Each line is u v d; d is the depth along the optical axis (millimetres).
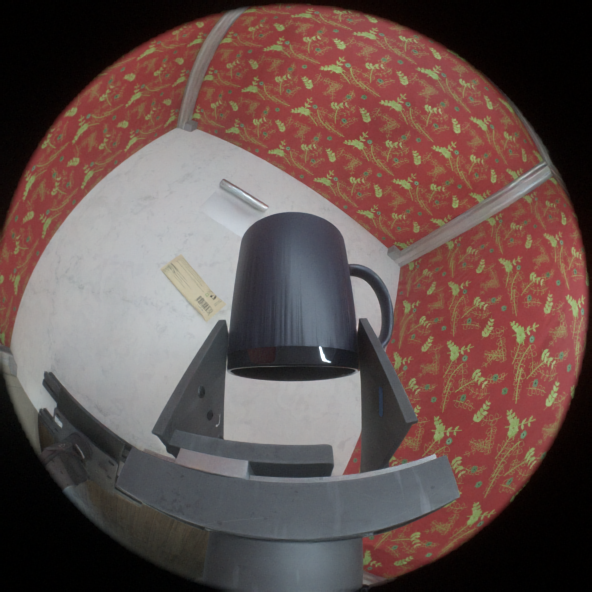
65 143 133
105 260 370
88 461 173
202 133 592
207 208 513
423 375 451
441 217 563
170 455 320
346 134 483
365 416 97
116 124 273
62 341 270
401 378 512
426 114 313
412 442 358
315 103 422
